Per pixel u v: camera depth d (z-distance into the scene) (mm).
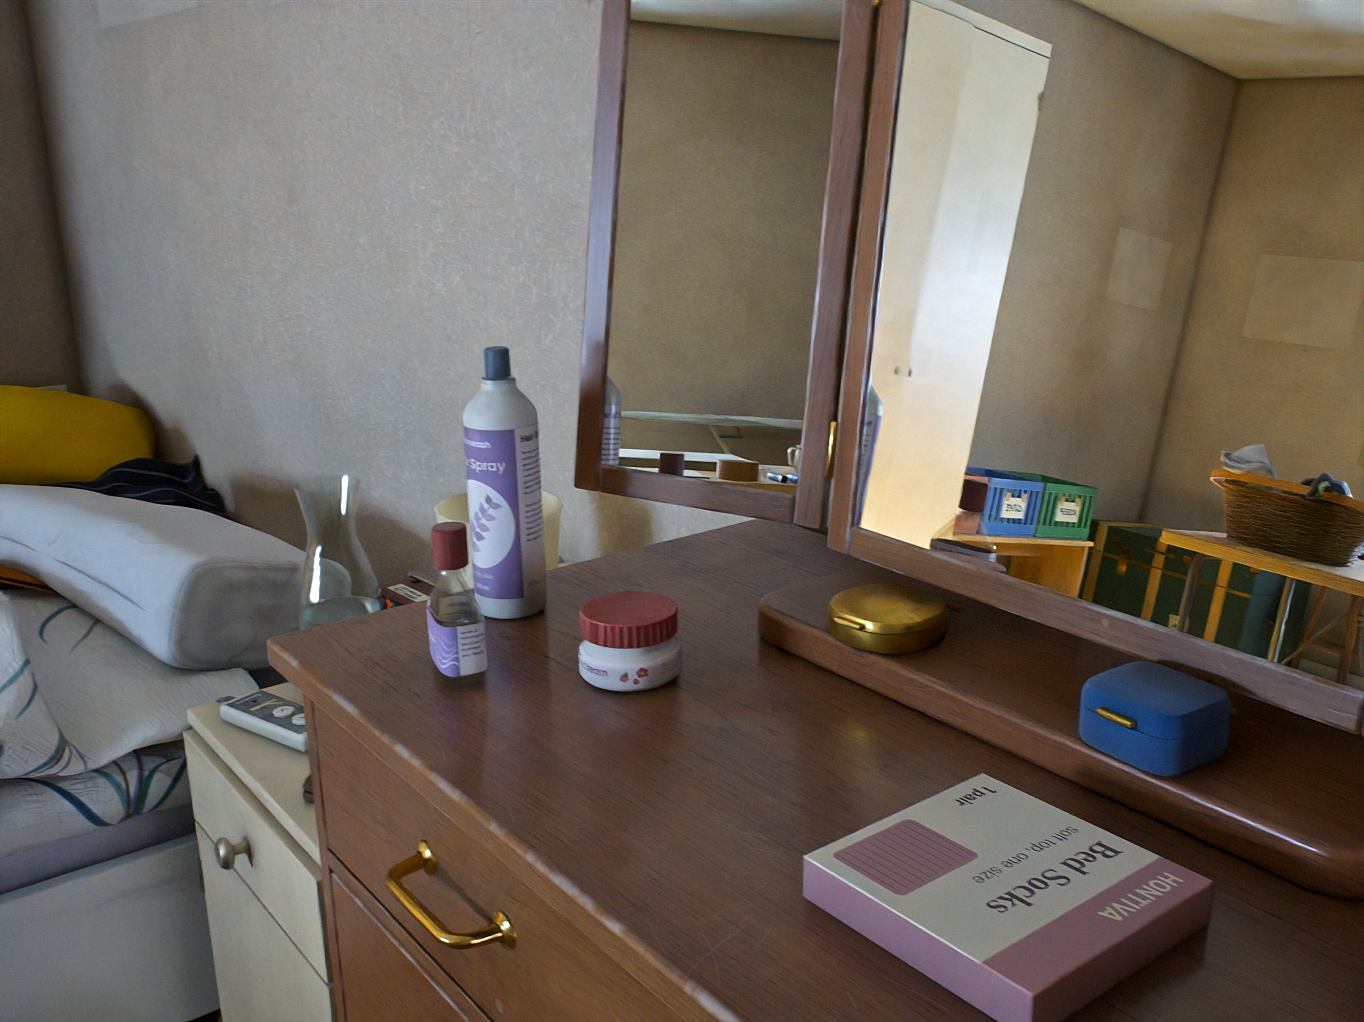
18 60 3159
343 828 930
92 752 1504
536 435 939
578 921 624
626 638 823
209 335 2478
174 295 2609
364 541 2049
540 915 699
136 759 1564
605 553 1481
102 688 1608
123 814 1551
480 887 755
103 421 2767
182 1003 1671
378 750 795
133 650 1718
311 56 1873
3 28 3127
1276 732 711
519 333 1545
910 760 743
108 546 1723
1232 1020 528
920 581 948
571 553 1542
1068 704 749
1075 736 711
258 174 2123
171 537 1702
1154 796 670
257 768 1389
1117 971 547
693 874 635
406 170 1701
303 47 1889
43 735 1462
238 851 1377
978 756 746
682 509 1345
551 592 1014
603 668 831
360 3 1718
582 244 1403
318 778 955
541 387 1527
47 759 1459
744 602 986
